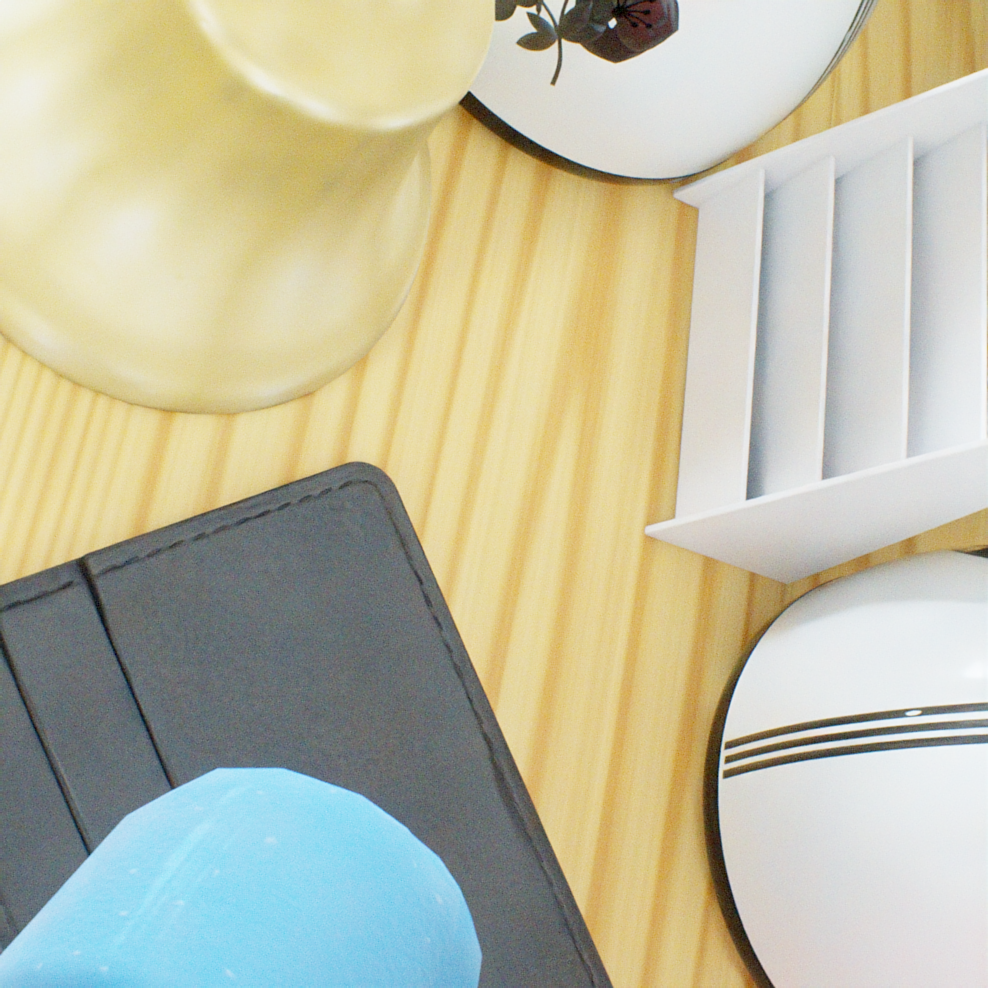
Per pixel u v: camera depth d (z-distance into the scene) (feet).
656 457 1.027
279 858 0.253
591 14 0.939
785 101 1.010
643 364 1.040
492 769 0.901
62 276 0.837
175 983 0.232
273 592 0.869
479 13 0.805
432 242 0.990
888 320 0.974
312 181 0.806
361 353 0.937
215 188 0.805
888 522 0.960
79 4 0.801
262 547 0.872
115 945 0.236
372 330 0.931
